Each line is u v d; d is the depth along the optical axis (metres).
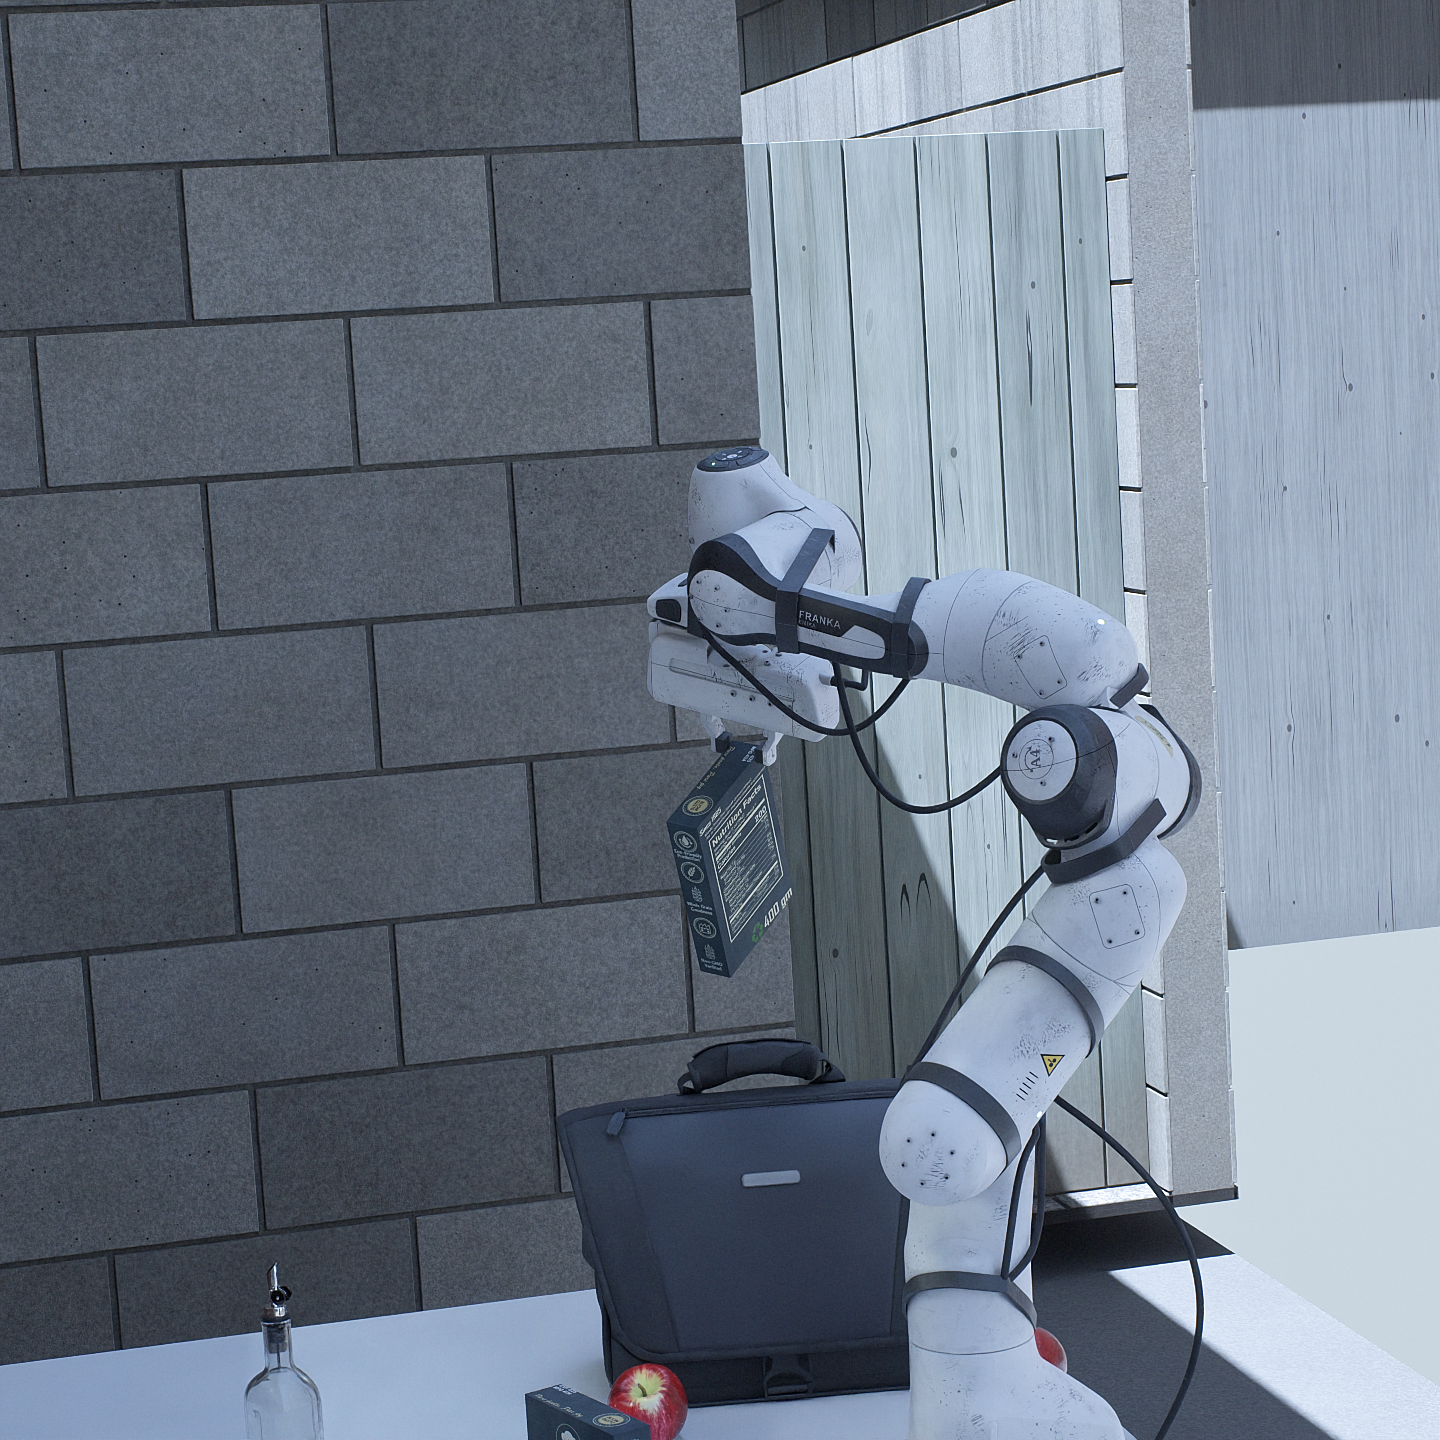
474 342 4.135
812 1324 3.080
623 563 4.214
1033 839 6.230
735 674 3.031
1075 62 6.236
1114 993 2.662
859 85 7.623
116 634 4.057
